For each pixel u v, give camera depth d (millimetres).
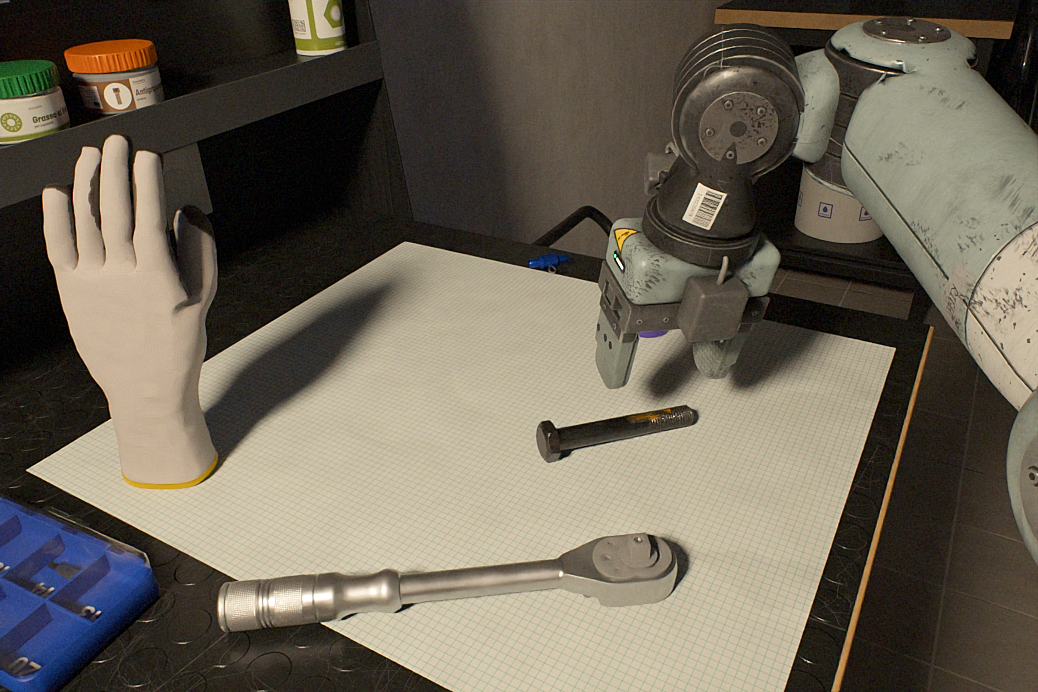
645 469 555
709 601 454
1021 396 294
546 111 1594
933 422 2050
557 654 427
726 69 396
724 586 463
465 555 492
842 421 594
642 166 2127
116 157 461
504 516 520
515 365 678
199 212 509
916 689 1398
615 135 1922
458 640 438
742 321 508
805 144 414
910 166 352
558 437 553
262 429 612
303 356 703
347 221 974
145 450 539
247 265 874
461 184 1389
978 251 315
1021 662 1437
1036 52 2705
